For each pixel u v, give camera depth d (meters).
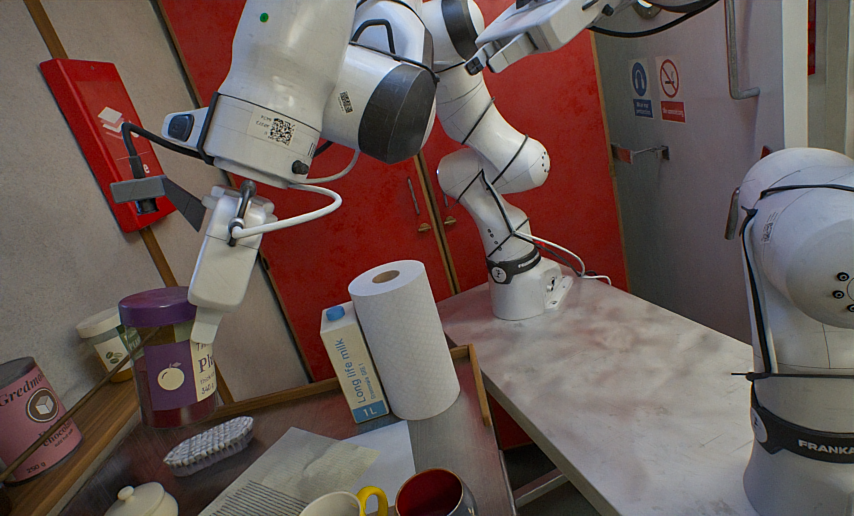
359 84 0.451
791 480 0.508
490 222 1.057
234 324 1.294
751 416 0.540
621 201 1.837
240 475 0.779
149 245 1.014
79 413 0.705
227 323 1.258
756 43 0.907
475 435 0.722
